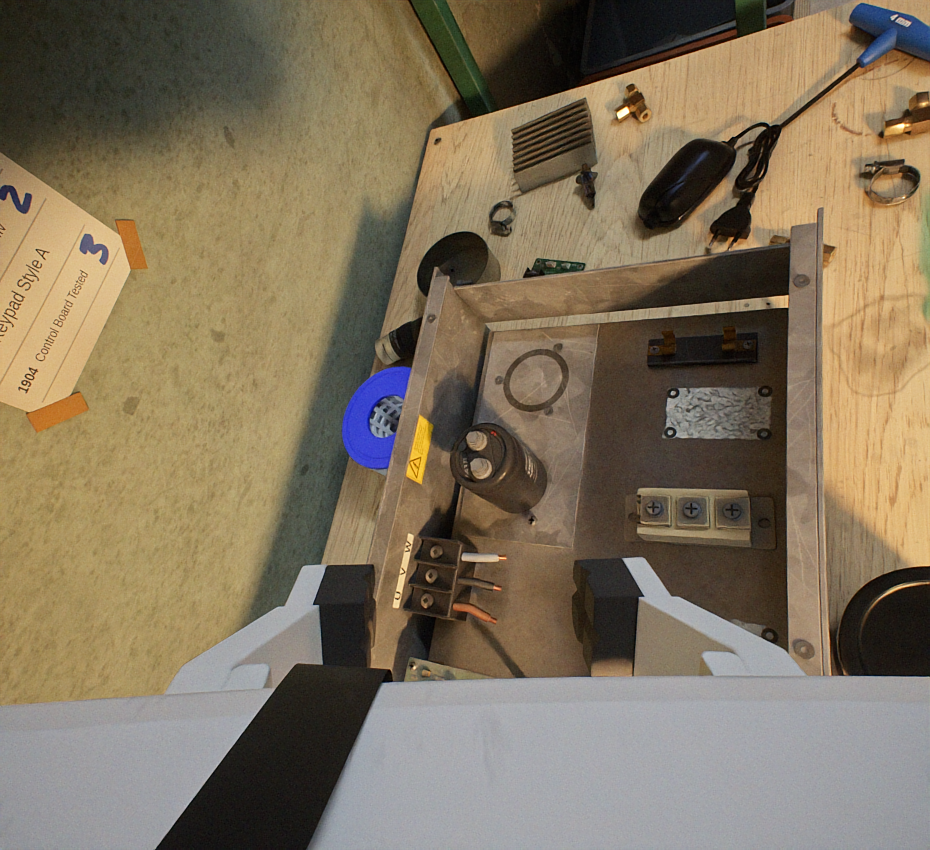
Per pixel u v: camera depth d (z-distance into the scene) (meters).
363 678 0.078
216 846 0.053
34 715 0.074
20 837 0.059
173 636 0.506
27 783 0.065
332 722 0.069
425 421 0.472
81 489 0.442
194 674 0.091
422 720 0.071
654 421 0.448
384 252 0.758
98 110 0.456
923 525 0.415
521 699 0.074
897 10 0.570
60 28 0.436
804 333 0.335
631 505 0.429
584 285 0.470
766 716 0.072
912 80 0.538
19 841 0.059
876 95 0.548
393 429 0.620
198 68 0.529
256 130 0.582
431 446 0.481
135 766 0.066
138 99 0.482
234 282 0.557
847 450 0.451
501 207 0.709
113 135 0.465
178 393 0.507
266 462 0.589
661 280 0.446
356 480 0.656
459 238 0.687
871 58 0.550
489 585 0.437
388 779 0.064
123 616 0.469
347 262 0.695
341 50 0.691
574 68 1.402
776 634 0.364
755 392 0.422
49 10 0.431
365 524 0.628
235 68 0.563
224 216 0.548
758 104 0.600
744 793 0.062
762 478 0.400
